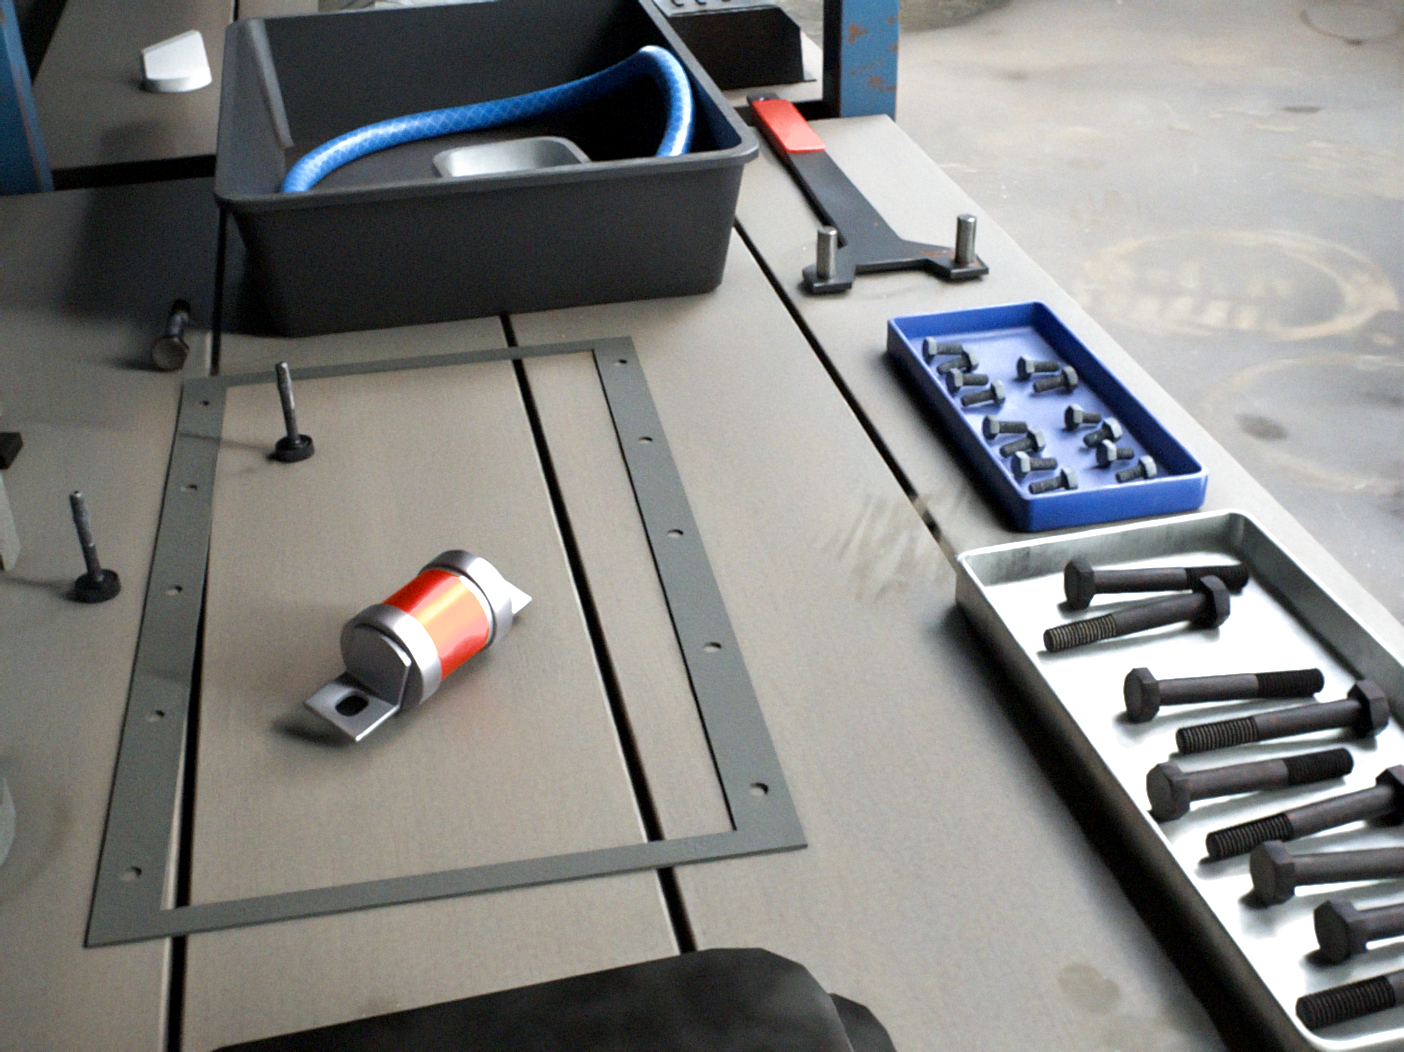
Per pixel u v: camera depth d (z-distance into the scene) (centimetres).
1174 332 130.2
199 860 56.0
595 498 75.5
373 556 71.8
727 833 56.3
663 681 63.8
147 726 62.0
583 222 89.6
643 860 55.2
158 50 129.0
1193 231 147.5
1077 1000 49.8
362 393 85.0
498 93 118.7
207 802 58.5
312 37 115.1
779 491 75.6
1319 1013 47.8
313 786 59.1
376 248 88.0
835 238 92.9
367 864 55.6
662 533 72.5
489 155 106.3
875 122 119.0
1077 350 84.1
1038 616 66.3
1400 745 59.0
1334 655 63.5
